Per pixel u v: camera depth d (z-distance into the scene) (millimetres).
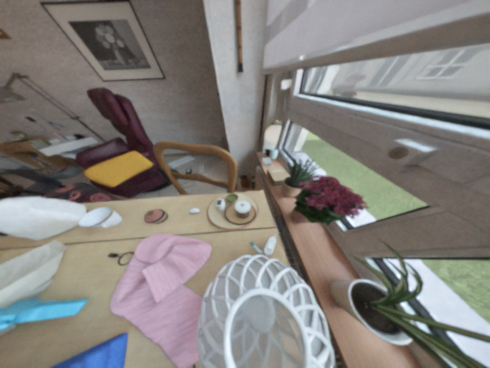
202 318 157
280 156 1000
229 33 581
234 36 590
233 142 1124
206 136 1887
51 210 355
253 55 650
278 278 171
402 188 283
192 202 469
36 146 1316
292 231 538
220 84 747
